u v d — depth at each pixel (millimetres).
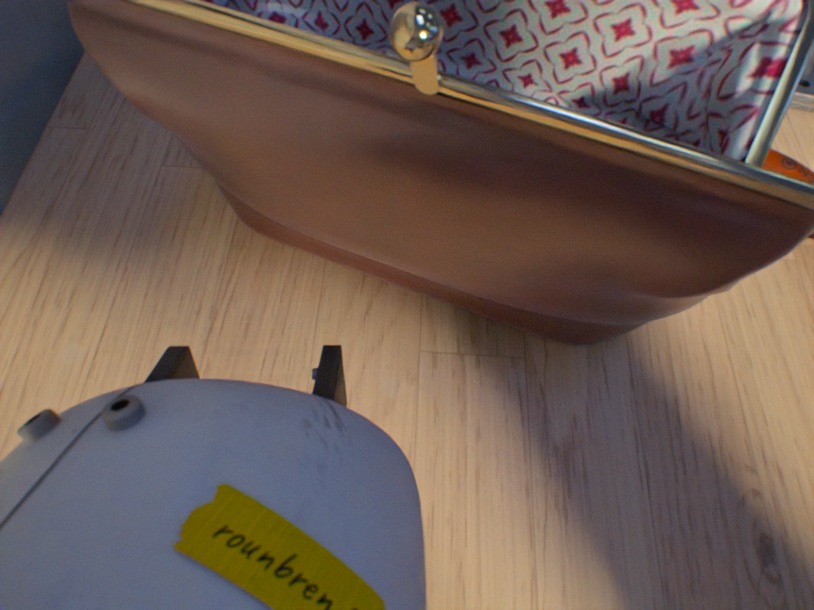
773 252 92
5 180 238
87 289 199
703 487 173
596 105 183
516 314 182
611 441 179
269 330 194
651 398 186
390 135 104
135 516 52
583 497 170
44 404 178
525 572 160
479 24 177
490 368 190
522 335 196
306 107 106
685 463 176
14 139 242
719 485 173
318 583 51
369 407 182
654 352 195
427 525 165
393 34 75
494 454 176
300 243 200
